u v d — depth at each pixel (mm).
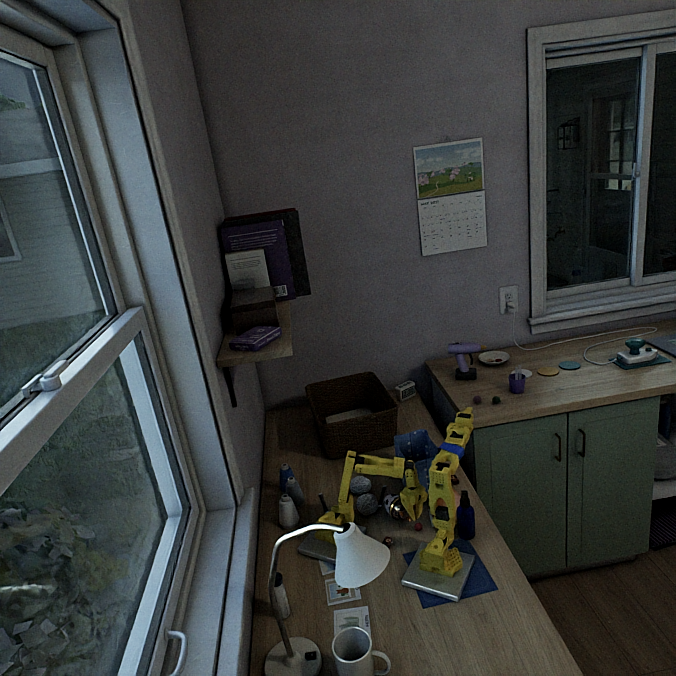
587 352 2191
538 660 1073
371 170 2050
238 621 982
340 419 2104
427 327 2291
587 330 2386
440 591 1249
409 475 1378
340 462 1860
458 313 2286
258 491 1722
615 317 2366
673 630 1891
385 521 1534
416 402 2212
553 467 1915
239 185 2012
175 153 1285
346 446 1861
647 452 1942
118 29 959
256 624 1251
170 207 1092
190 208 1361
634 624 1934
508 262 2237
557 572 2188
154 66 1210
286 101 1936
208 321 1350
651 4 1972
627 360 2006
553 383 1971
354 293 2203
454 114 2018
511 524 1977
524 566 2054
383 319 2256
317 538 1476
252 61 1881
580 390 1892
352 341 2272
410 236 2152
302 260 1827
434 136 2036
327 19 1865
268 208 2052
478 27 1930
